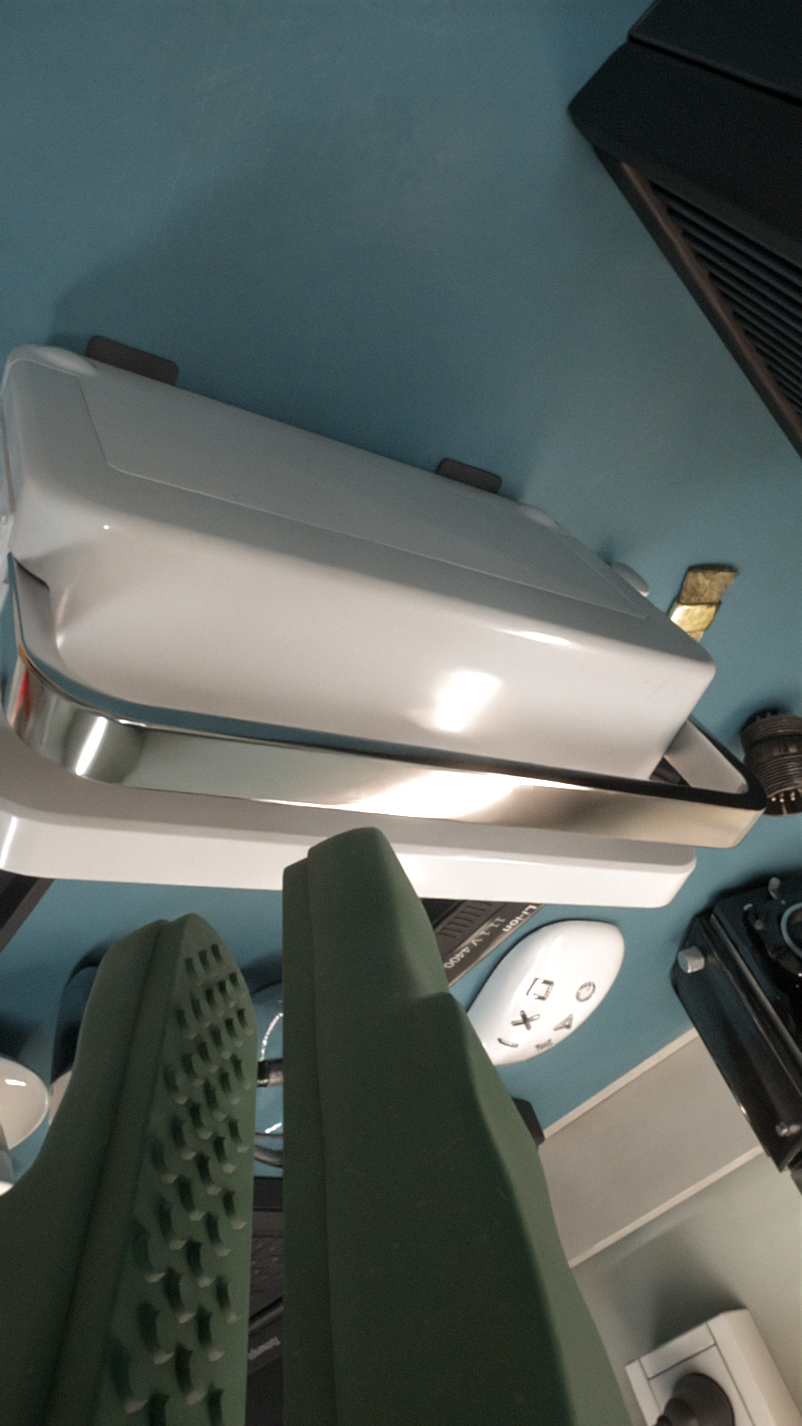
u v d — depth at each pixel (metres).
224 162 0.197
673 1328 0.616
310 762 0.136
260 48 0.186
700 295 0.242
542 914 0.461
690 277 0.236
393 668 0.173
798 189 0.152
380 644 0.169
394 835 0.170
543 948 0.462
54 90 0.180
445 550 0.197
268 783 0.136
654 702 0.206
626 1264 0.652
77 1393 0.051
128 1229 0.061
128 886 0.349
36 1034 0.396
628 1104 0.670
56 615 0.144
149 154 0.192
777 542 0.332
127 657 0.151
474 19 0.194
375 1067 0.063
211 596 0.151
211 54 0.184
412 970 0.075
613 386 0.266
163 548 0.143
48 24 0.173
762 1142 0.491
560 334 0.250
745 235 0.182
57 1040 0.373
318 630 0.162
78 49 0.177
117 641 0.149
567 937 0.466
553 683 0.191
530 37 0.199
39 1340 0.054
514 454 0.271
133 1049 0.080
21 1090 0.394
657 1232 0.646
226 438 0.199
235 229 0.207
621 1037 0.606
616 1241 0.663
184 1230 0.066
